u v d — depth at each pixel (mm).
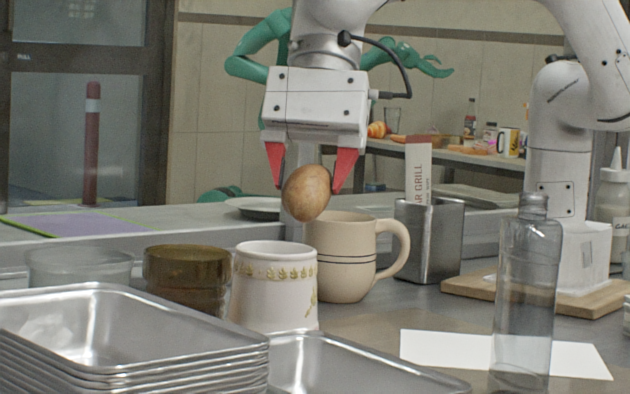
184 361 784
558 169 1551
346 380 1086
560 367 1238
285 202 1257
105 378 750
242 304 1220
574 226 1564
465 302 1531
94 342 967
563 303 1492
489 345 1309
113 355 957
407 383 1031
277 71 1306
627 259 1911
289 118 1286
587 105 1493
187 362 786
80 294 966
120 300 970
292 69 1305
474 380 1178
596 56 1417
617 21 1418
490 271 1662
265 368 832
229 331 873
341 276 1462
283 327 1211
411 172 1650
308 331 1130
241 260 1222
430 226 1607
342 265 1460
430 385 1012
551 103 1543
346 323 1372
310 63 1303
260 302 1210
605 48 1416
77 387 755
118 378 753
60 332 950
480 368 1216
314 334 1129
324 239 1461
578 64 1538
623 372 1240
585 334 1403
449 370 1207
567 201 1557
